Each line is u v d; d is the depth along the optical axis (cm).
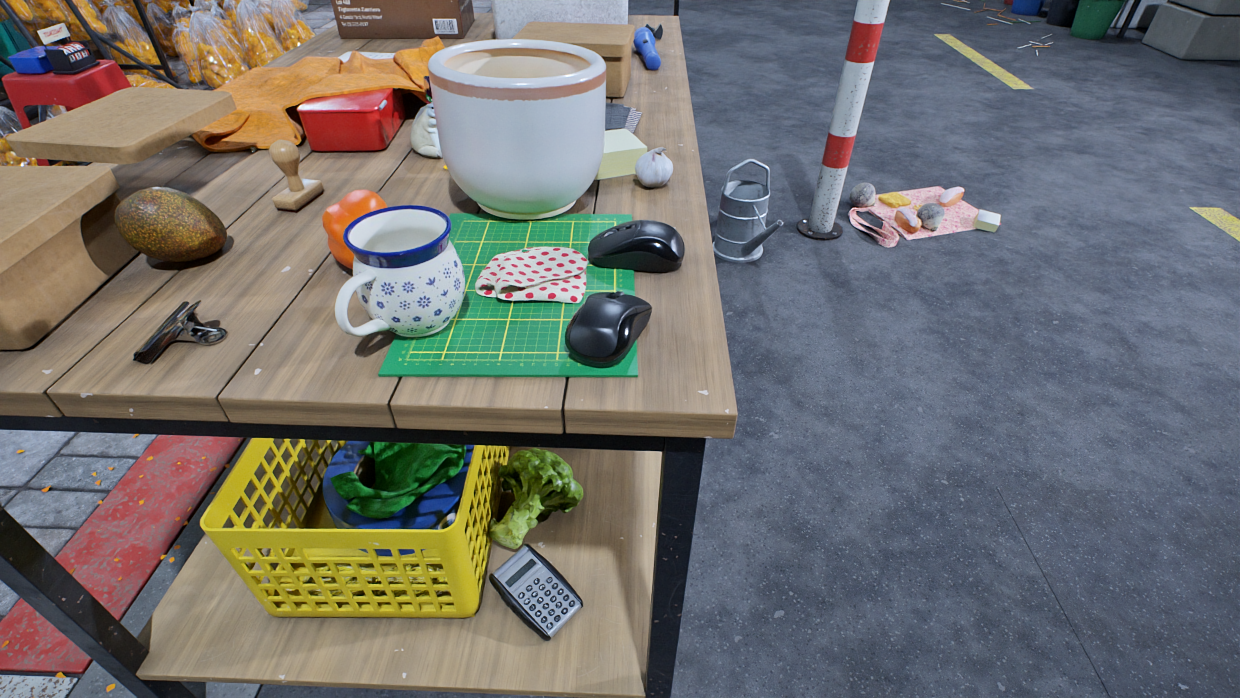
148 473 144.9
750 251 213.2
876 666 111.9
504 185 68.0
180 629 96.0
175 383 52.1
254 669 91.4
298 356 54.9
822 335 187.1
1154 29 449.6
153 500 139.0
